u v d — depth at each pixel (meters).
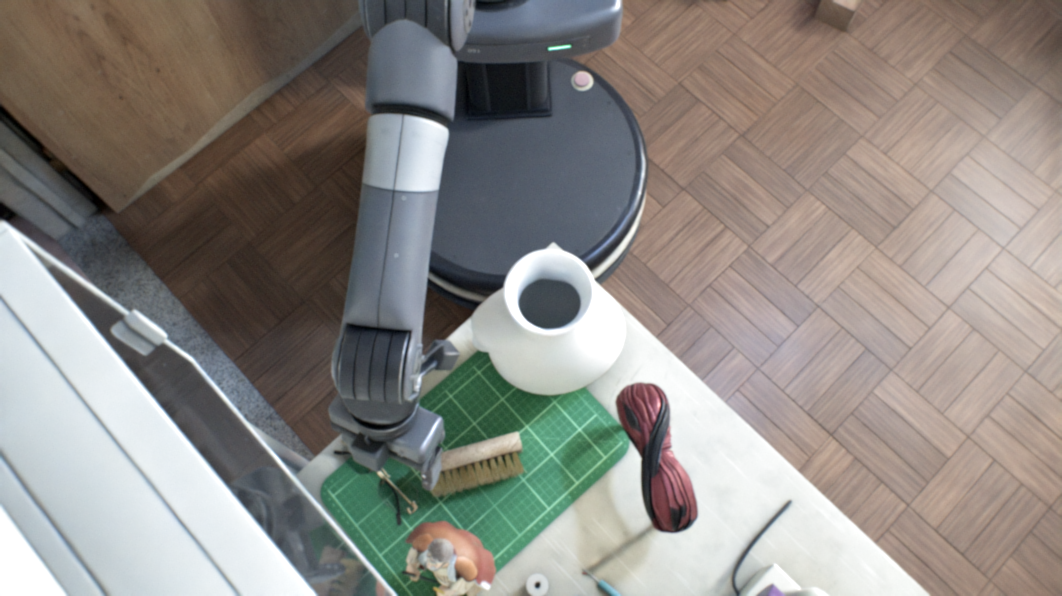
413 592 1.114
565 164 1.881
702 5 2.322
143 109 1.953
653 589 1.115
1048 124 2.186
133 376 0.404
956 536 1.854
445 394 1.201
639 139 1.903
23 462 0.388
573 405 1.194
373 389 0.786
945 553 1.843
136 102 1.924
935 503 1.878
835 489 1.891
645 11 2.318
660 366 1.215
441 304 2.047
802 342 2.003
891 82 2.233
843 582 1.115
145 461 0.388
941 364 1.983
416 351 0.802
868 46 2.271
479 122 1.919
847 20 2.244
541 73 1.804
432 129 0.805
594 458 1.169
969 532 1.856
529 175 1.873
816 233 2.095
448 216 1.843
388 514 1.148
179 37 1.884
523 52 1.237
